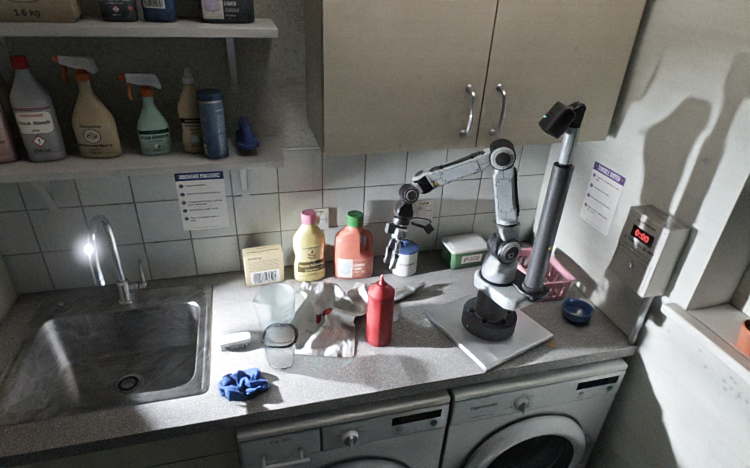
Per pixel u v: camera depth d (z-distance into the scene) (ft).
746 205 3.876
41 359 4.738
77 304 5.151
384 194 5.807
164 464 4.269
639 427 5.053
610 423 5.479
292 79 4.885
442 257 6.224
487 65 4.279
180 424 3.916
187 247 5.498
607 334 5.094
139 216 5.177
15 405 4.181
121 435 3.806
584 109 3.697
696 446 4.393
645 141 4.636
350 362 4.591
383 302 4.503
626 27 4.414
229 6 4.020
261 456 4.227
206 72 4.651
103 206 5.026
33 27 3.535
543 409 5.009
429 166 5.773
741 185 3.772
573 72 4.505
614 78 4.648
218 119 4.272
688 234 4.246
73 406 4.016
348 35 3.837
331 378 4.407
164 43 4.439
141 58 4.452
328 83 3.984
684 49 4.143
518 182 6.221
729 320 4.256
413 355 4.706
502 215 4.362
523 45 4.249
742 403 3.928
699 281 4.213
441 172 4.234
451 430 4.783
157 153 4.482
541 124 3.799
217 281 5.624
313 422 4.221
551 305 5.489
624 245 4.688
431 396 4.524
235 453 4.425
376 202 5.834
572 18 4.239
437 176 4.262
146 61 4.475
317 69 4.169
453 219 6.252
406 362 4.621
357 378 4.420
